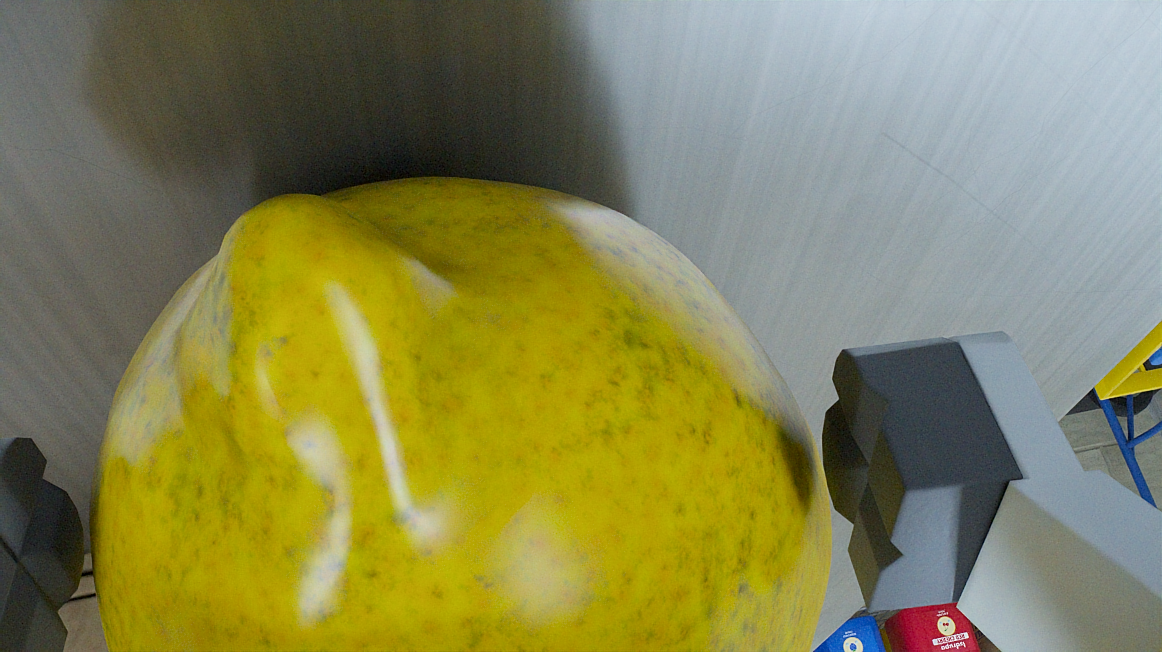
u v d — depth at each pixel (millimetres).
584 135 113
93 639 176
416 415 72
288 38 92
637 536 77
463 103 105
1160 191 148
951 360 86
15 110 93
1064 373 206
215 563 75
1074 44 115
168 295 123
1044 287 169
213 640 75
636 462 78
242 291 69
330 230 70
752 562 84
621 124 112
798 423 97
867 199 135
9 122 94
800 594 92
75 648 176
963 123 124
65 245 111
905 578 86
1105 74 121
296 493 71
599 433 77
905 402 83
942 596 89
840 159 126
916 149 127
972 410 82
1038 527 76
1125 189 146
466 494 73
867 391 85
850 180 130
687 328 87
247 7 88
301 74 97
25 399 137
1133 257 166
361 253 70
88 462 157
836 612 373
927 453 79
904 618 2143
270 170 108
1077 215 150
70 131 96
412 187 92
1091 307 180
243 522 74
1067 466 77
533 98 106
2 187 101
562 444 75
